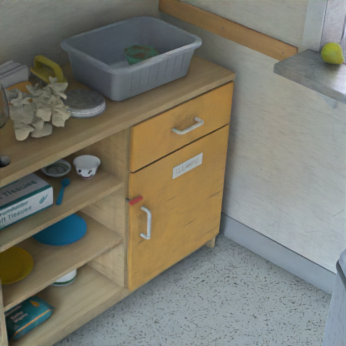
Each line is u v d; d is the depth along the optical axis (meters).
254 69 2.880
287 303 3.024
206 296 2.986
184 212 2.914
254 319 2.925
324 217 2.974
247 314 2.941
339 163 2.836
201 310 2.920
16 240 2.265
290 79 2.549
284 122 2.900
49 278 2.471
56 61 2.682
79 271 2.854
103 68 2.433
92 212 2.747
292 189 3.007
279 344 2.838
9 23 2.439
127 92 2.529
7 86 2.337
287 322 2.938
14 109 2.251
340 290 2.244
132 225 2.679
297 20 2.693
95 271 2.868
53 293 2.738
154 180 2.678
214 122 2.833
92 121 2.409
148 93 2.604
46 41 2.604
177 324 2.840
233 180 3.160
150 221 2.686
